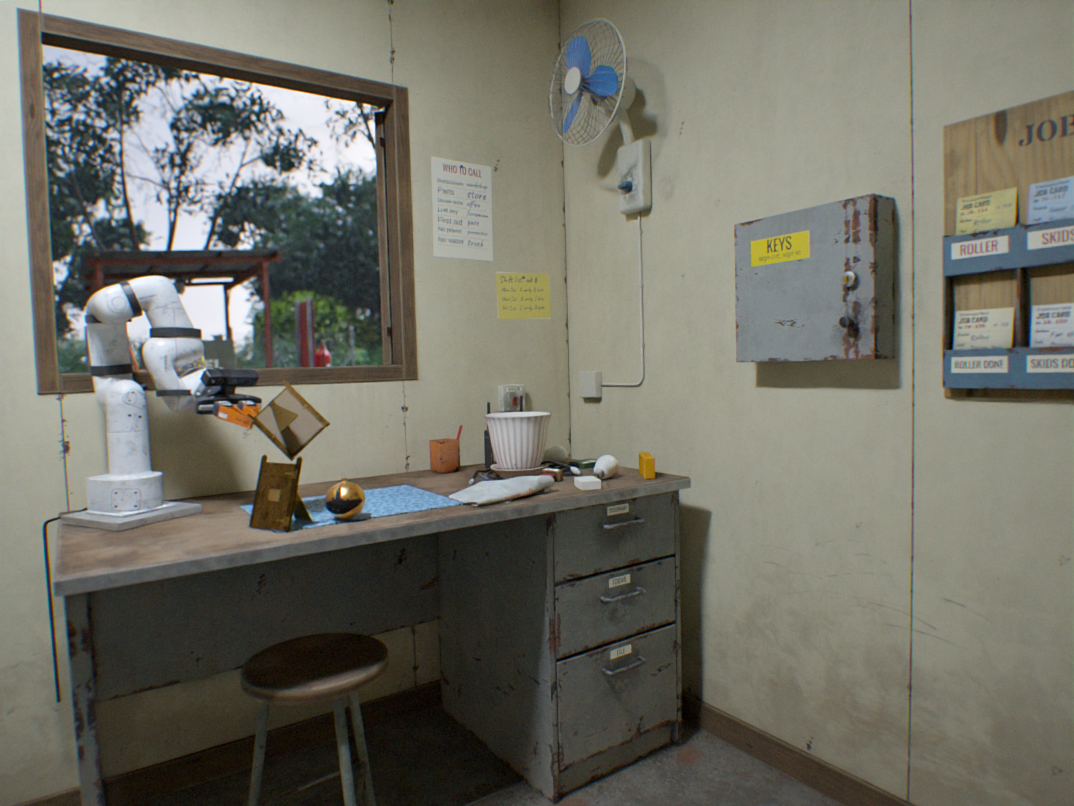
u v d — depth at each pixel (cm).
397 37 202.8
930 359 140.9
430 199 210.6
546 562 162.6
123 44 163.1
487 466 209.6
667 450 204.9
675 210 196.8
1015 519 129.4
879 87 146.1
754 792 168.0
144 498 145.4
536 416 185.5
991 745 134.7
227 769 181.0
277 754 188.3
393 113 203.3
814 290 152.9
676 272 197.9
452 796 170.2
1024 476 127.7
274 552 124.0
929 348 140.9
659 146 200.5
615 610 174.8
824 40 155.8
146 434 148.6
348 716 199.6
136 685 165.4
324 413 194.3
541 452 190.6
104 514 143.4
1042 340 122.7
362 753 158.5
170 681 169.7
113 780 166.0
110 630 162.0
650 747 186.6
